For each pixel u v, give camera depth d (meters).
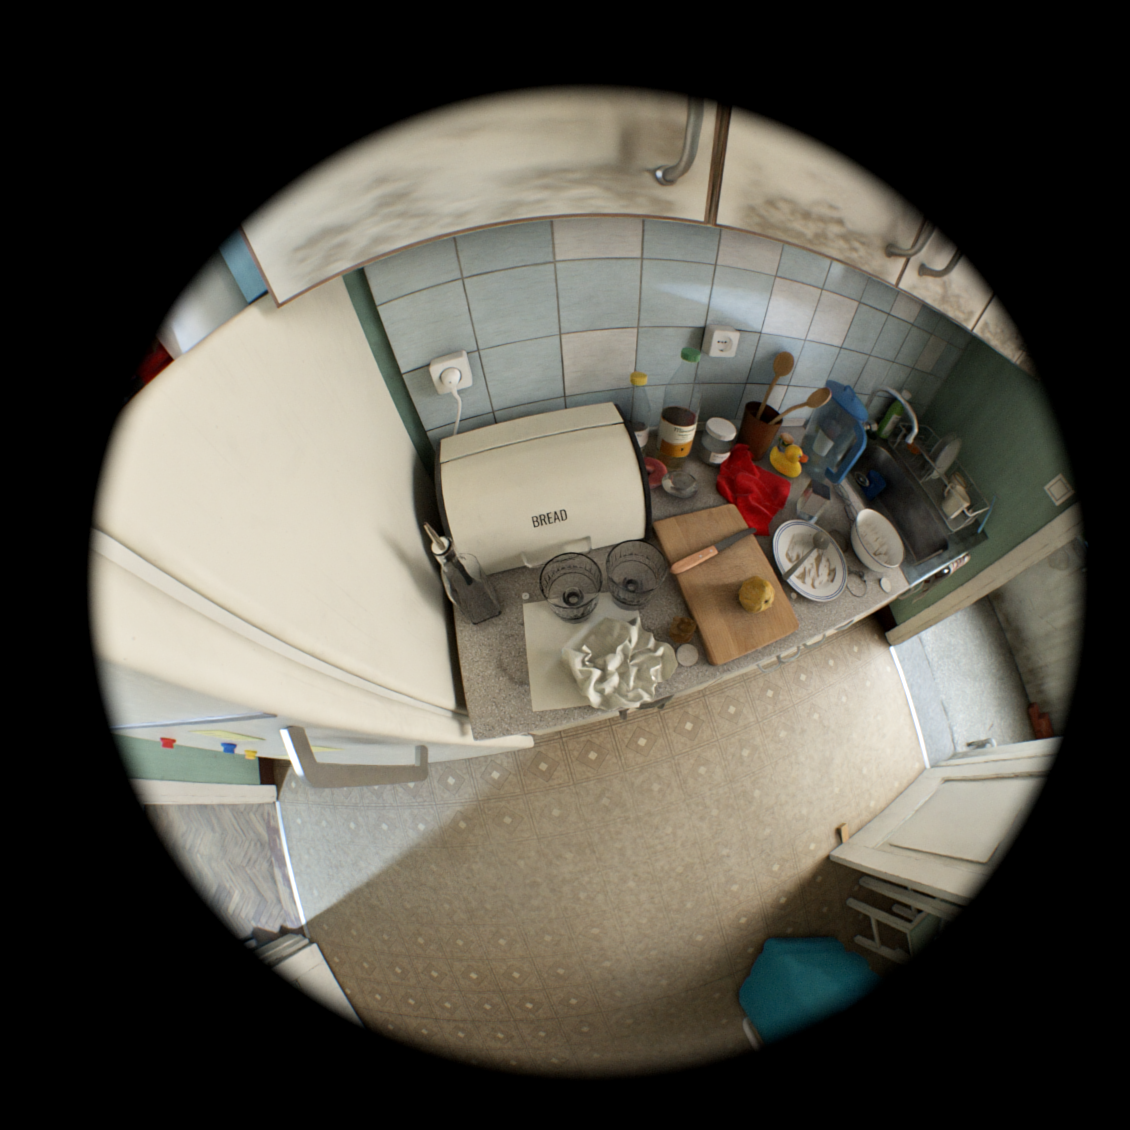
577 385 0.641
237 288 0.142
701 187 0.145
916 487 0.775
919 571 0.629
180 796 0.513
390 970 0.684
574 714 0.530
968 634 1.338
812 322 0.534
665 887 0.967
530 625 0.598
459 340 0.479
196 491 0.110
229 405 0.131
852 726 1.210
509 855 1.048
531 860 1.040
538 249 0.362
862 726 1.202
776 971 0.588
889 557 0.618
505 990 0.701
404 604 0.449
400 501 0.502
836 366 0.657
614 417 0.598
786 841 1.007
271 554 0.188
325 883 0.869
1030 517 0.494
